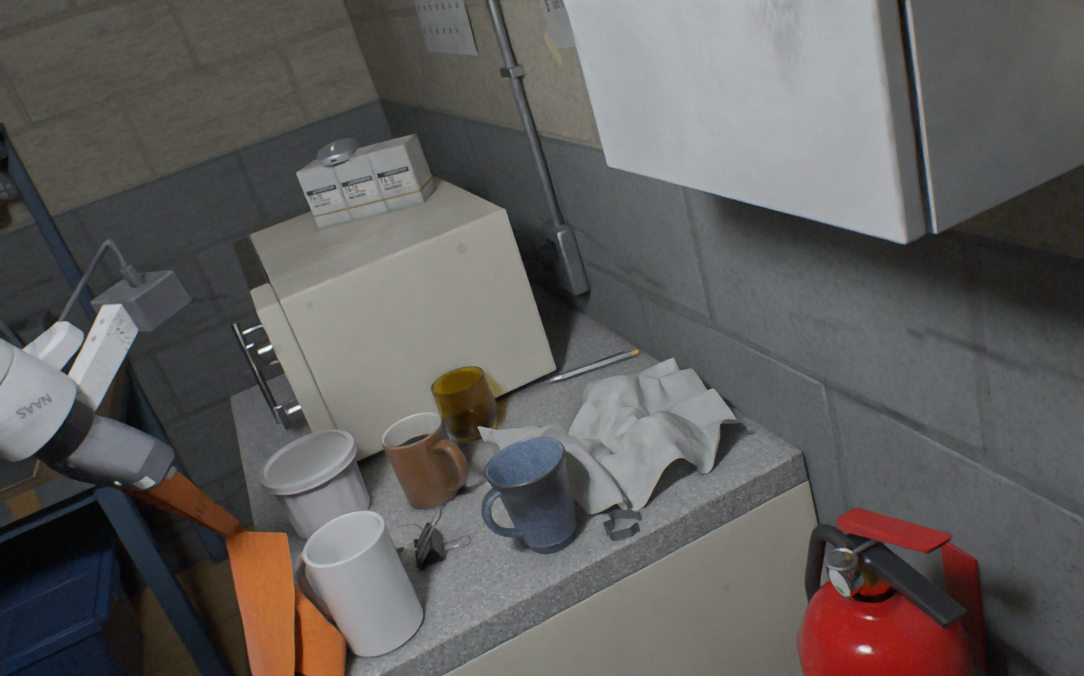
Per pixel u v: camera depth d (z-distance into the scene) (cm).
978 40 45.0
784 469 99.7
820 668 77.6
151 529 248.6
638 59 65.5
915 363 75.8
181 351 237.9
